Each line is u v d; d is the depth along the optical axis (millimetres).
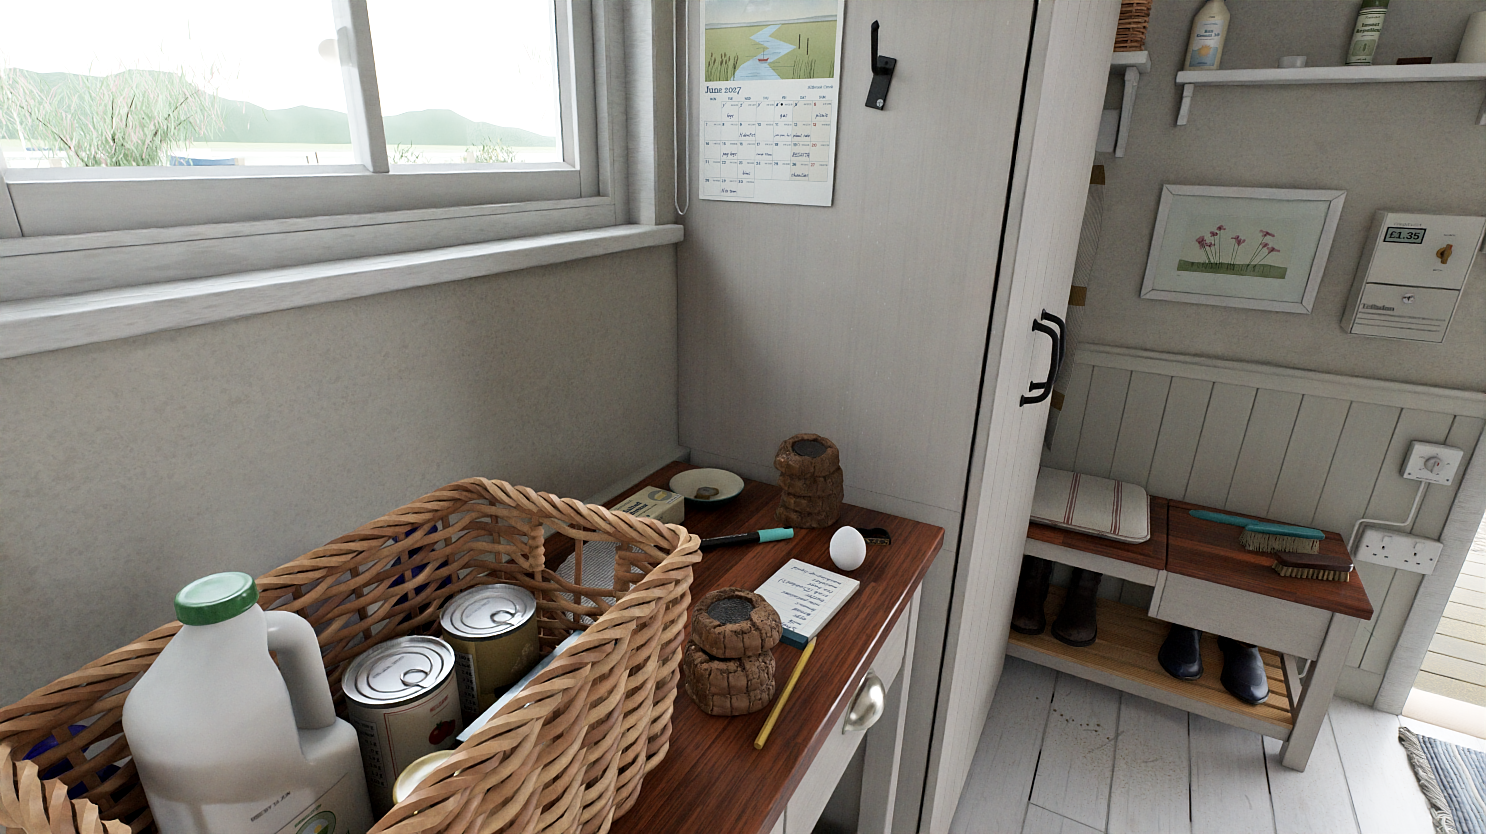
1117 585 2178
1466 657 2137
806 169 1008
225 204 653
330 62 724
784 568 891
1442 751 1787
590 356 1022
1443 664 2106
